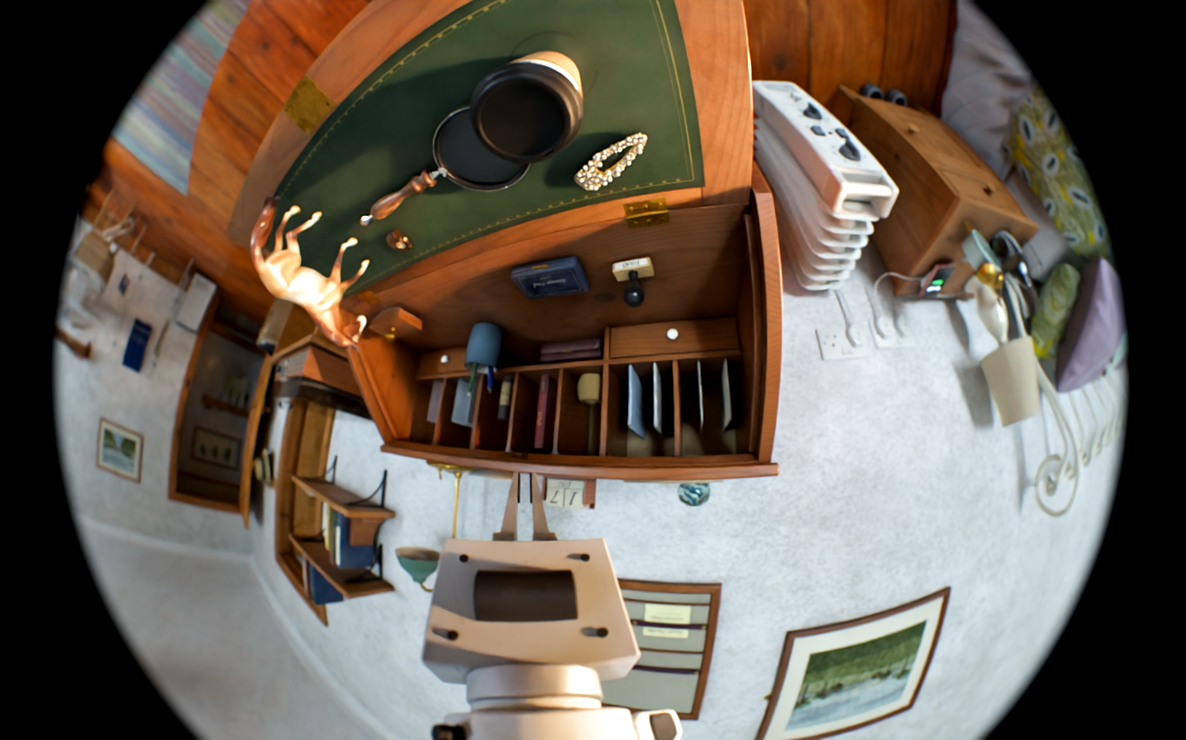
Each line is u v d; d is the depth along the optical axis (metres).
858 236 0.428
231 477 1.902
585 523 0.651
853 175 0.315
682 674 0.433
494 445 0.645
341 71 0.106
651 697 0.425
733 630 0.453
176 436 0.864
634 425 0.525
